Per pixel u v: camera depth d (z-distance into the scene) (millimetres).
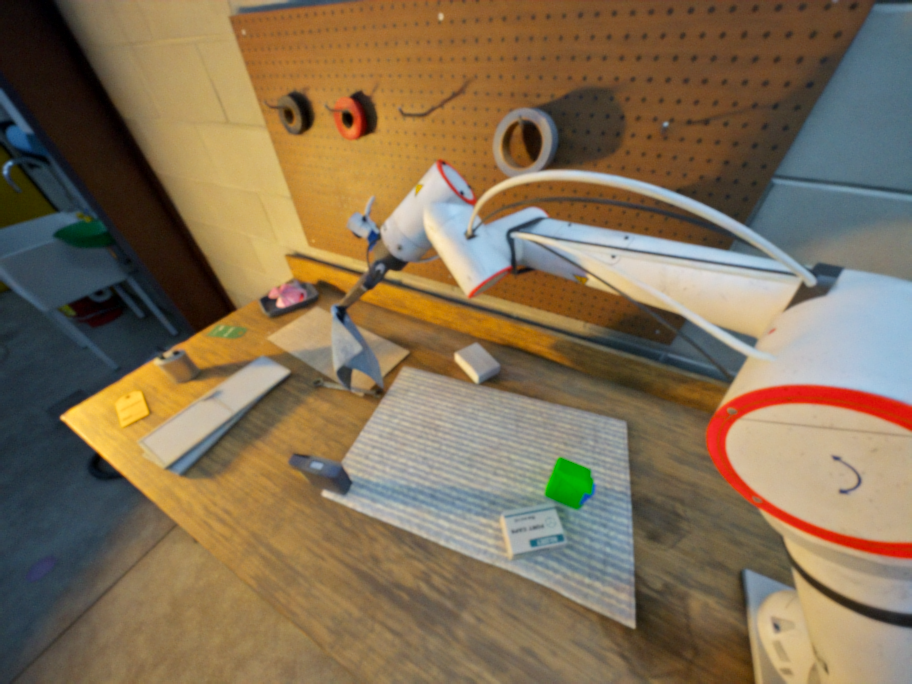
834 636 240
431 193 435
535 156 634
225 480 686
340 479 618
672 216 228
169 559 1343
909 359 164
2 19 986
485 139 657
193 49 888
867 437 158
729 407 203
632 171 575
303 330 1054
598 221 654
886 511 166
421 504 641
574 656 477
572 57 517
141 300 2803
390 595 536
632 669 466
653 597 528
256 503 650
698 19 431
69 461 1677
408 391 856
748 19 412
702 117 489
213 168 1179
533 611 518
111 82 1147
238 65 851
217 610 1216
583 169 609
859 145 448
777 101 443
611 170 589
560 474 568
